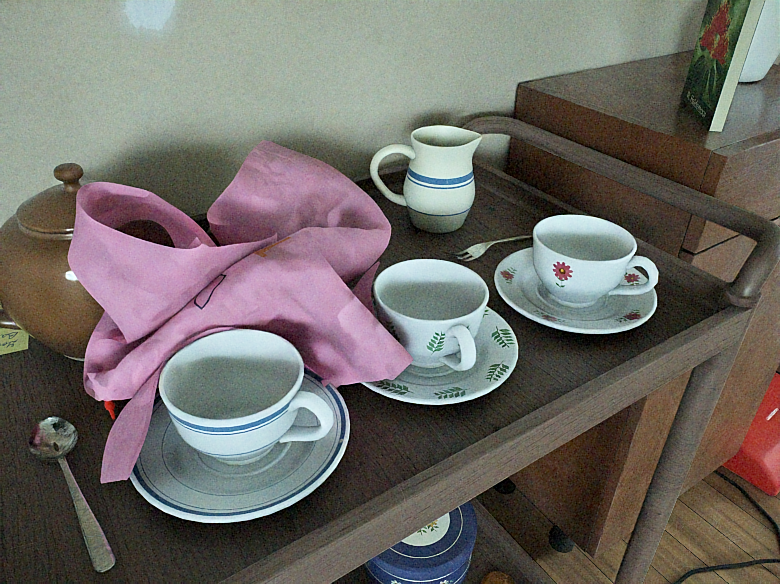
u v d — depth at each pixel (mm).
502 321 526
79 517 373
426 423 449
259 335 427
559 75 924
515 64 865
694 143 681
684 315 569
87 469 409
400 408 461
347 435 415
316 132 737
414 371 485
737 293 545
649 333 545
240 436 367
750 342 973
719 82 699
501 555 1014
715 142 685
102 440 429
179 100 631
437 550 930
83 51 564
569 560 1149
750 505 1262
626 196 772
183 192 678
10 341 515
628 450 899
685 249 735
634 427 876
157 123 629
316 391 454
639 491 1008
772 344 1039
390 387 458
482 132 807
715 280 578
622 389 470
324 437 419
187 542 366
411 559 917
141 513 382
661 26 1004
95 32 562
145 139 630
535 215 730
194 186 682
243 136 687
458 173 649
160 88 615
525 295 575
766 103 808
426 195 656
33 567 352
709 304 582
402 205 688
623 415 885
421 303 525
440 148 630
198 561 356
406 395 449
